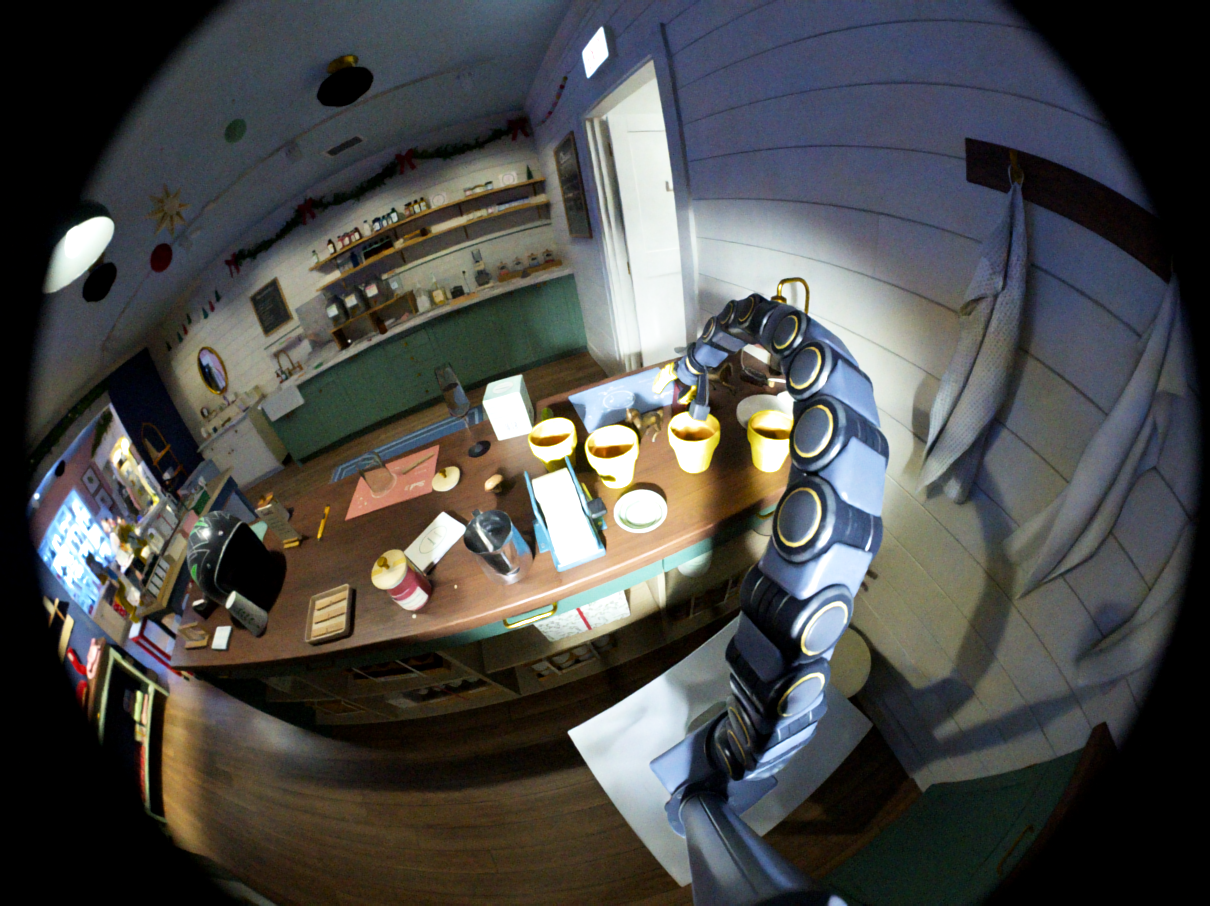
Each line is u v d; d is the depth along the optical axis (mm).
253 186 1007
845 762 669
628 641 1159
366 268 2596
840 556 159
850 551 160
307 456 2843
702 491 646
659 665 1163
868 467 170
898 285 470
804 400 219
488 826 661
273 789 462
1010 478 325
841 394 185
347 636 465
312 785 597
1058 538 183
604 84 1005
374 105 1089
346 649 446
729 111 610
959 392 381
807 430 196
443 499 738
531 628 939
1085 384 141
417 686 785
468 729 993
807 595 160
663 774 295
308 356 2737
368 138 1525
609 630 909
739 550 1044
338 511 756
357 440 2985
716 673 536
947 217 298
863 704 809
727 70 511
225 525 448
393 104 1204
